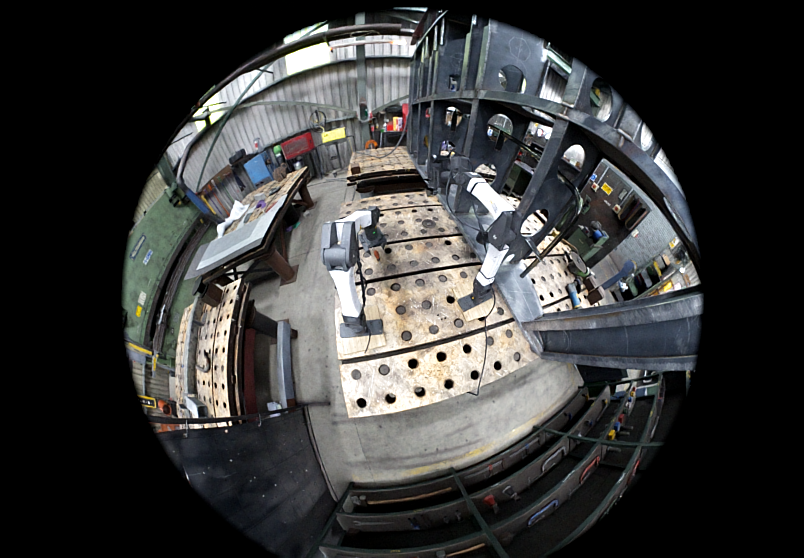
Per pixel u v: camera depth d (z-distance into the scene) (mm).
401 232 967
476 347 672
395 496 664
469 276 838
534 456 762
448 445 1031
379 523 340
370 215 511
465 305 737
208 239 1599
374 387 585
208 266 803
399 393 579
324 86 1081
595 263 1653
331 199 2538
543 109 143
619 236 1005
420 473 891
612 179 696
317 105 1414
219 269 928
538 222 1199
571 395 1139
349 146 2933
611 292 1939
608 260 2538
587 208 1358
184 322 535
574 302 761
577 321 386
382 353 685
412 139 1565
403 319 720
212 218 1477
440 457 974
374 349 655
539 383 1259
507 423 1097
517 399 1203
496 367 670
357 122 2325
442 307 752
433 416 1163
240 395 529
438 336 691
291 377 1114
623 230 890
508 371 620
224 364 509
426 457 976
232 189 2025
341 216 1047
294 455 608
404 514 409
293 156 2181
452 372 623
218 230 1003
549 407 1119
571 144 183
